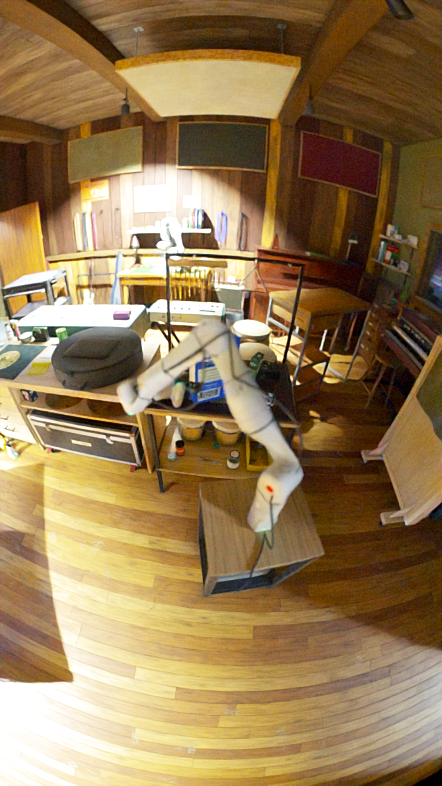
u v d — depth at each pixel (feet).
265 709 1.727
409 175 6.458
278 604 3.480
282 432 2.245
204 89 3.740
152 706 1.782
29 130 5.595
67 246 11.467
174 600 3.572
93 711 1.467
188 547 4.474
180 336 11.524
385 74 2.048
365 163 7.286
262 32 1.867
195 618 3.303
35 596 3.127
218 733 1.343
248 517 2.672
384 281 10.030
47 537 4.233
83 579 3.670
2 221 8.109
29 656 2.048
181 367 2.162
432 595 2.814
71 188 9.507
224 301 11.570
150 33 1.958
